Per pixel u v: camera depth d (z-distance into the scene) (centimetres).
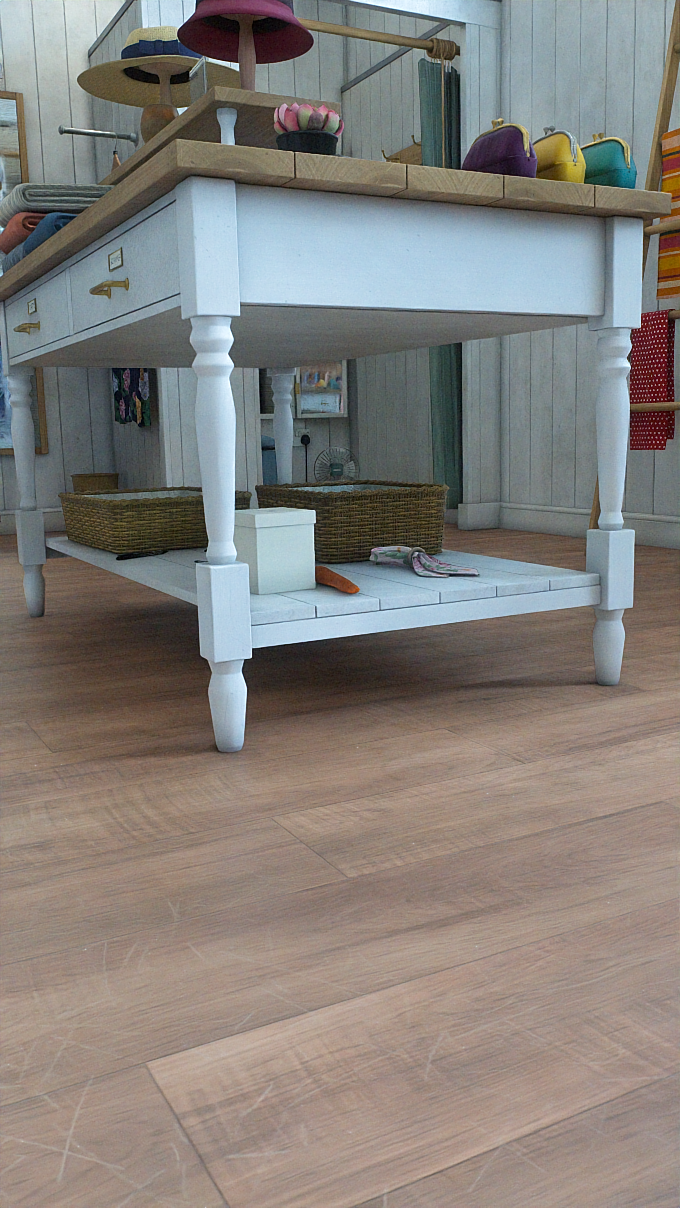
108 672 193.2
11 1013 79.4
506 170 152.4
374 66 494.7
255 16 197.0
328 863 105.4
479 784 127.6
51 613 259.7
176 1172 61.9
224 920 93.7
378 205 142.7
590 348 389.4
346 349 218.7
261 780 131.1
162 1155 63.3
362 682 180.6
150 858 107.8
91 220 158.7
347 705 165.7
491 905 95.3
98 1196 60.1
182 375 375.0
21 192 211.1
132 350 207.4
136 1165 62.5
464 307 151.3
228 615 138.7
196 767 136.8
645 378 333.1
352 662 196.3
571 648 203.7
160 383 372.6
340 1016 77.9
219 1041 75.1
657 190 335.5
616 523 169.3
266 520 156.1
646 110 353.5
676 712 157.0
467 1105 67.3
